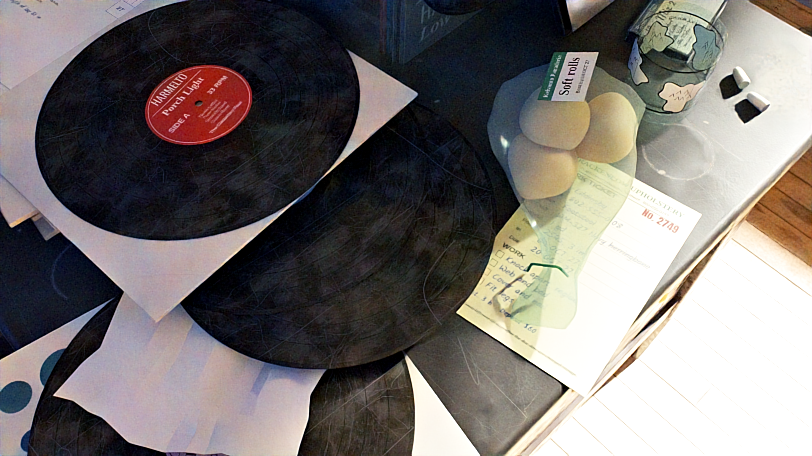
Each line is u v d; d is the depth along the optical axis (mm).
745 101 764
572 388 606
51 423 589
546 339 629
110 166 664
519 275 660
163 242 619
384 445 578
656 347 1435
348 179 690
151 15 771
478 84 779
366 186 685
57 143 681
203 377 596
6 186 663
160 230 624
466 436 587
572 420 1362
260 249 652
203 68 725
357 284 633
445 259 644
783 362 1417
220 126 683
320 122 681
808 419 1359
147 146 674
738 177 714
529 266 651
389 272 639
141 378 596
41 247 680
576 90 634
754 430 1350
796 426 1353
